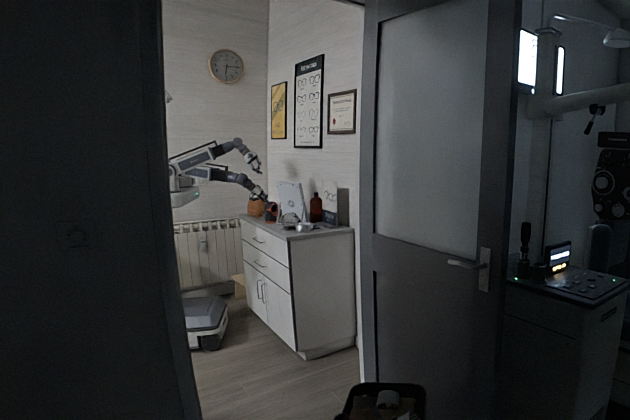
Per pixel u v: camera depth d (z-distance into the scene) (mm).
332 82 2614
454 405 1534
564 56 2601
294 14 2963
